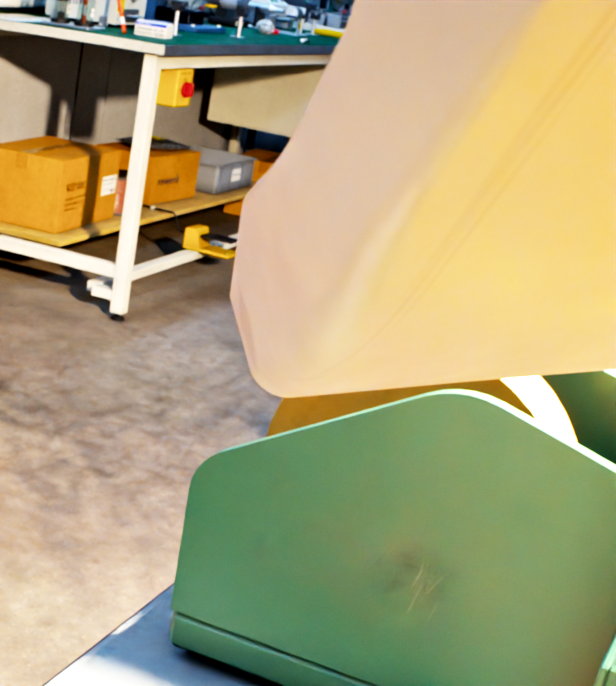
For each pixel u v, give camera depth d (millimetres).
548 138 95
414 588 665
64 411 3266
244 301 158
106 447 3093
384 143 101
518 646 650
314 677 709
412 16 94
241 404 3503
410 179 99
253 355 159
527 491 622
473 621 657
